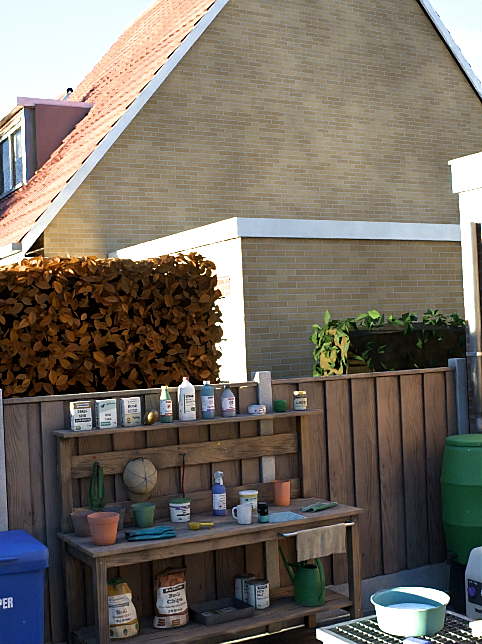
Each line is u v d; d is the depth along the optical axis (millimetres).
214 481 5221
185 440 5139
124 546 4349
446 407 6115
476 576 5089
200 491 5130
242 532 4634
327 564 5610
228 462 5270
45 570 4734
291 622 5451
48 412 4753
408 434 5933
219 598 5213
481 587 5045
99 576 4270
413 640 3099
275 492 5218
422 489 6001
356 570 5003
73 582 4700
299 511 5030
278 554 5393
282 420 5460
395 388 5914
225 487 5255
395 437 5902
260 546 5358
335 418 5651
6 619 4021
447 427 6112
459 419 6128
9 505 4635
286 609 4916
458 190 6153
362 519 5729
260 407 5184
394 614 3296
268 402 5390
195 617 4781
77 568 4820
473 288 5987
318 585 4943
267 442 5347
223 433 5260
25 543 4110
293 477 5507
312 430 5564
